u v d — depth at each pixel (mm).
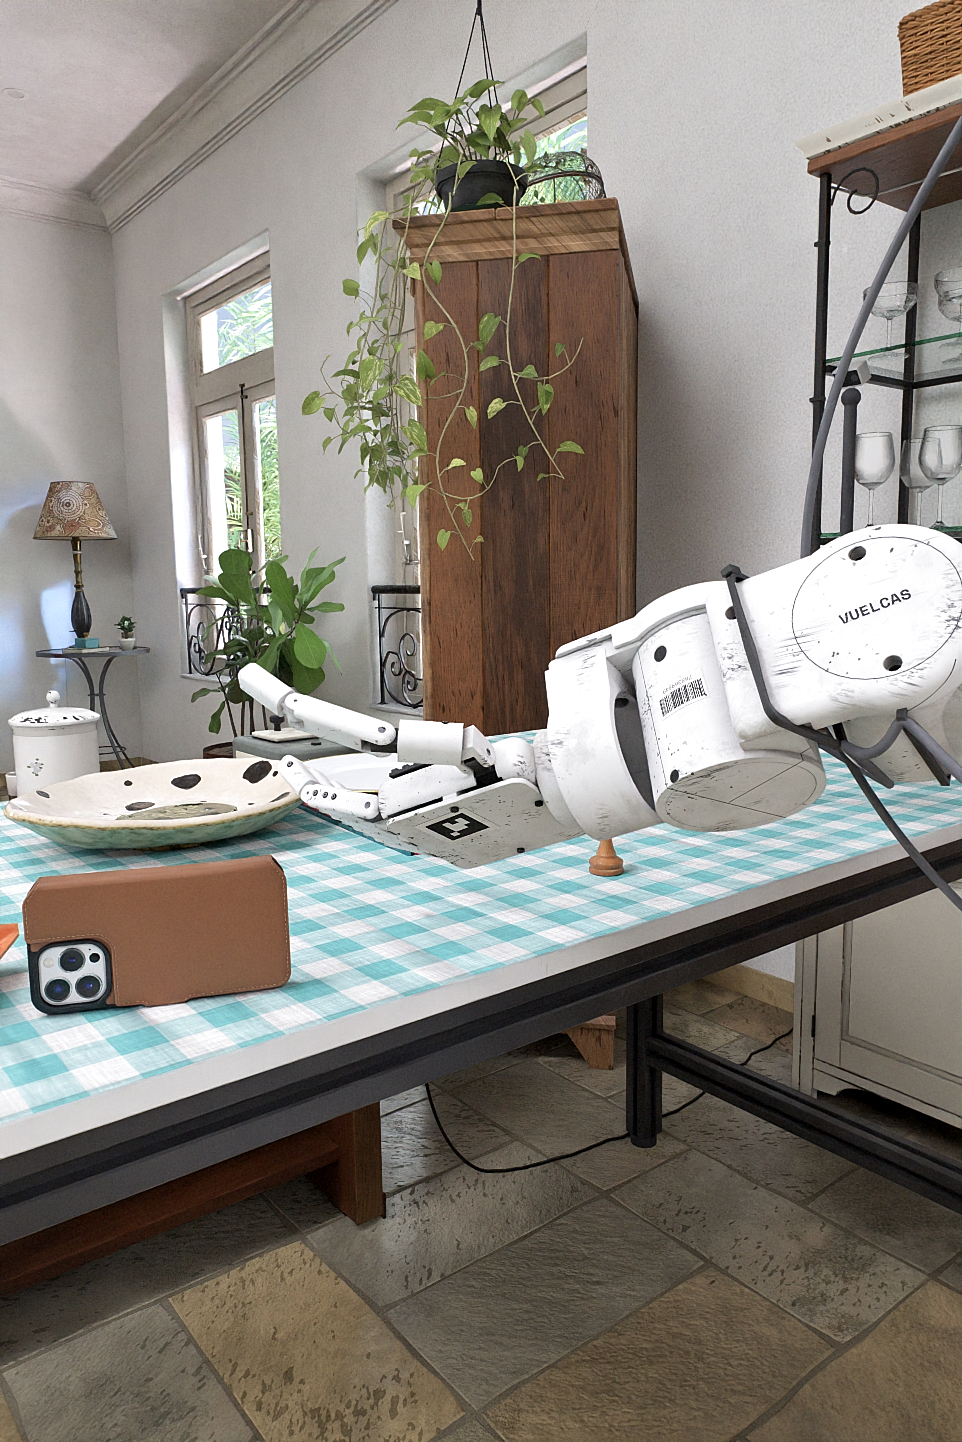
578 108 3007
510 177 2078
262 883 621
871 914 1933
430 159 3556
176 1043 565
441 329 1928
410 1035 642
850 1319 1481
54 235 5455
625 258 2278
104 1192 528
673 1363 1403
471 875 880
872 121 1757
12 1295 1558
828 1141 1598
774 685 412
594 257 2022
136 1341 1459
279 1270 1606
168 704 5637
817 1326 1468
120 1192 534
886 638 396
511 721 2187
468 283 2080
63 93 4296
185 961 614
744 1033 2418
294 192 4049
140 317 5421
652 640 479
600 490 2082
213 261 4679
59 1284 1581
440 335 2106
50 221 5425
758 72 2360
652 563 2759
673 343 2631
